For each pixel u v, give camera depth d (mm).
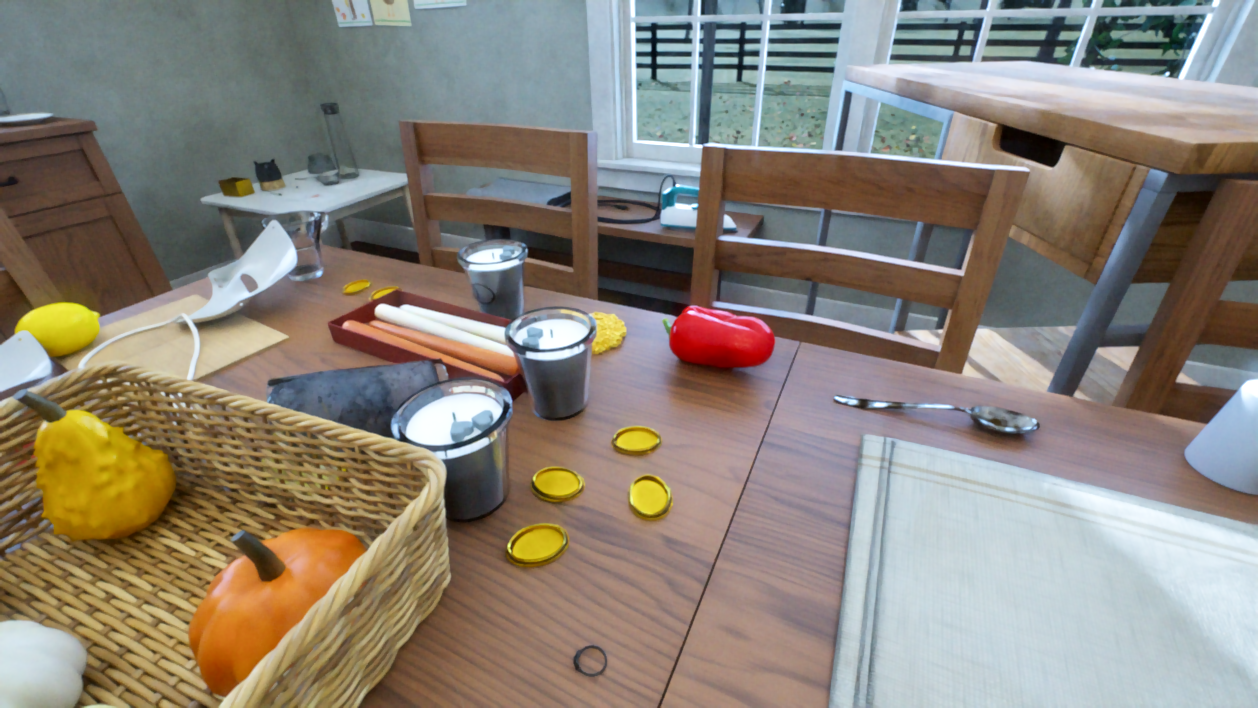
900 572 383
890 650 338
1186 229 671
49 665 297
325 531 350
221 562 402
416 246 2980
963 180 665
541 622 366
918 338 1214
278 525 432
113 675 335
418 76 2453
